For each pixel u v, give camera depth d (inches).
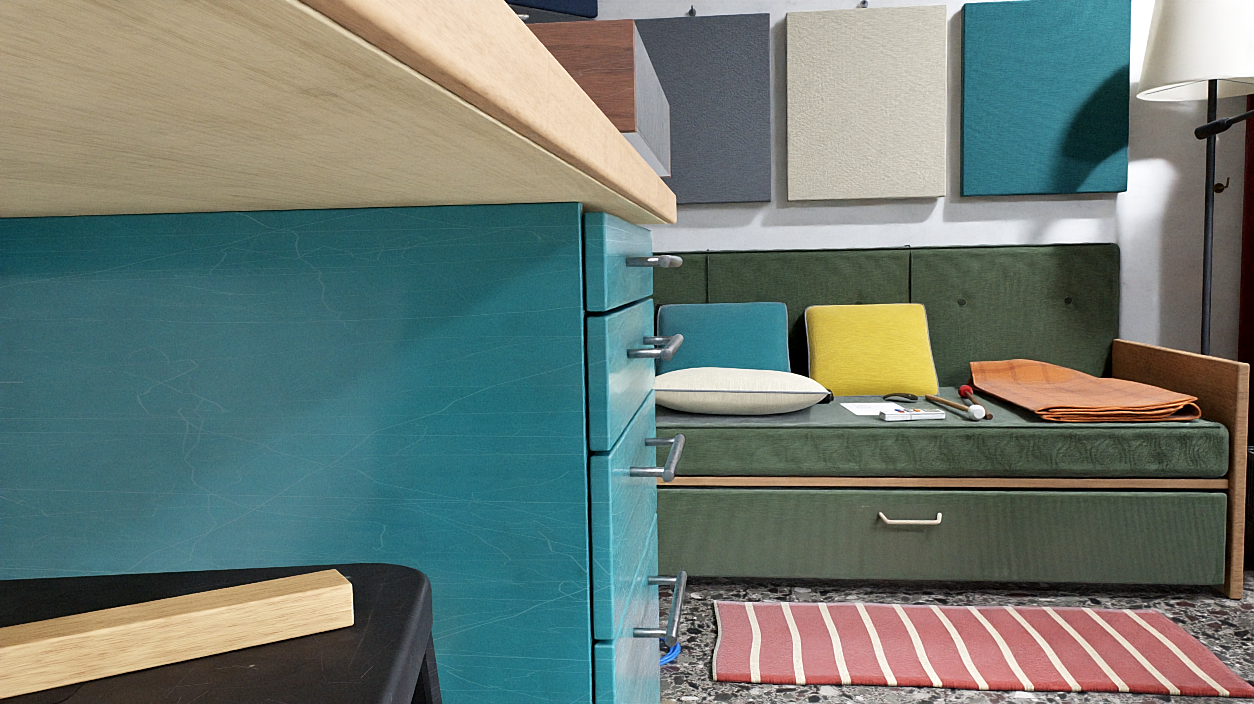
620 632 33.73
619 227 34.68
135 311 32.91
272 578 20.39
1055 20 119.28
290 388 32.51
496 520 32.08
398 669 15.76
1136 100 121.05
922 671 75.28
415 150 17.02
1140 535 90.91
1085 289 118.21
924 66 121.48
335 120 13.49
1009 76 120.44
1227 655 78.15
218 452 32.99
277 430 32.69
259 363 32.56
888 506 93.35
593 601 32.08
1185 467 90.20
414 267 31.68
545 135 15.54
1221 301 121.86
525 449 31.76
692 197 126.11
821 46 122.68
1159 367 105.35
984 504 92.31
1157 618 85.36
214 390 32.82
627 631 35.83
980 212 124.27
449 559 32.37
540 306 31.32
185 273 32.60
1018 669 75.30
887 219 125.65
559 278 31.17
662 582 43.75
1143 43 120.41
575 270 31.09
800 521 94.43
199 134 14.57
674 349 37.42
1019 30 119.85
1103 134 119.77
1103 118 119.61
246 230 32.23
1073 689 71.99
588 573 31.92
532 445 31.73
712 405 96.83
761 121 124.30
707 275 123.06
